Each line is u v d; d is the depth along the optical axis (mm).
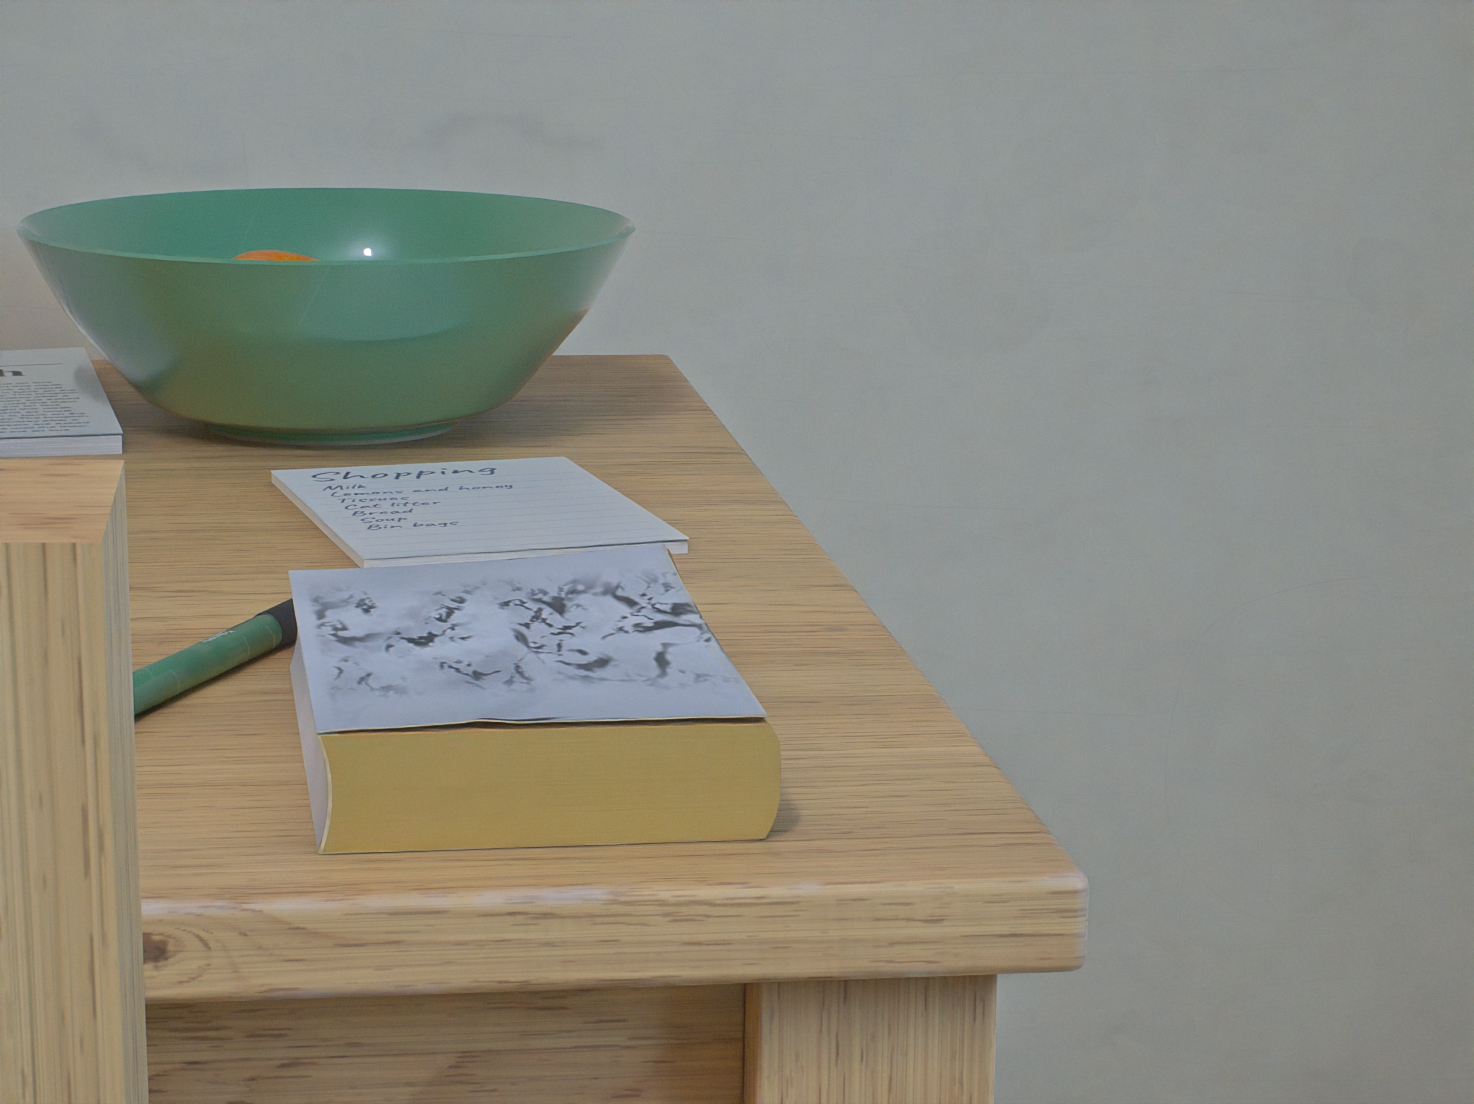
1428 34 1562
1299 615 1611
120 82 1485
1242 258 1572
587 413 1373
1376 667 1621
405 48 1500
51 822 488
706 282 1539
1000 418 1571
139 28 1482
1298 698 1619
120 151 1491
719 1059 833
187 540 1135
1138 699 1608
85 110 1486
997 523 1581
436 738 803
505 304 1259
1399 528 1609
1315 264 1577
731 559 1118
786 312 1547
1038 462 1578
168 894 774
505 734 805
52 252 1265
